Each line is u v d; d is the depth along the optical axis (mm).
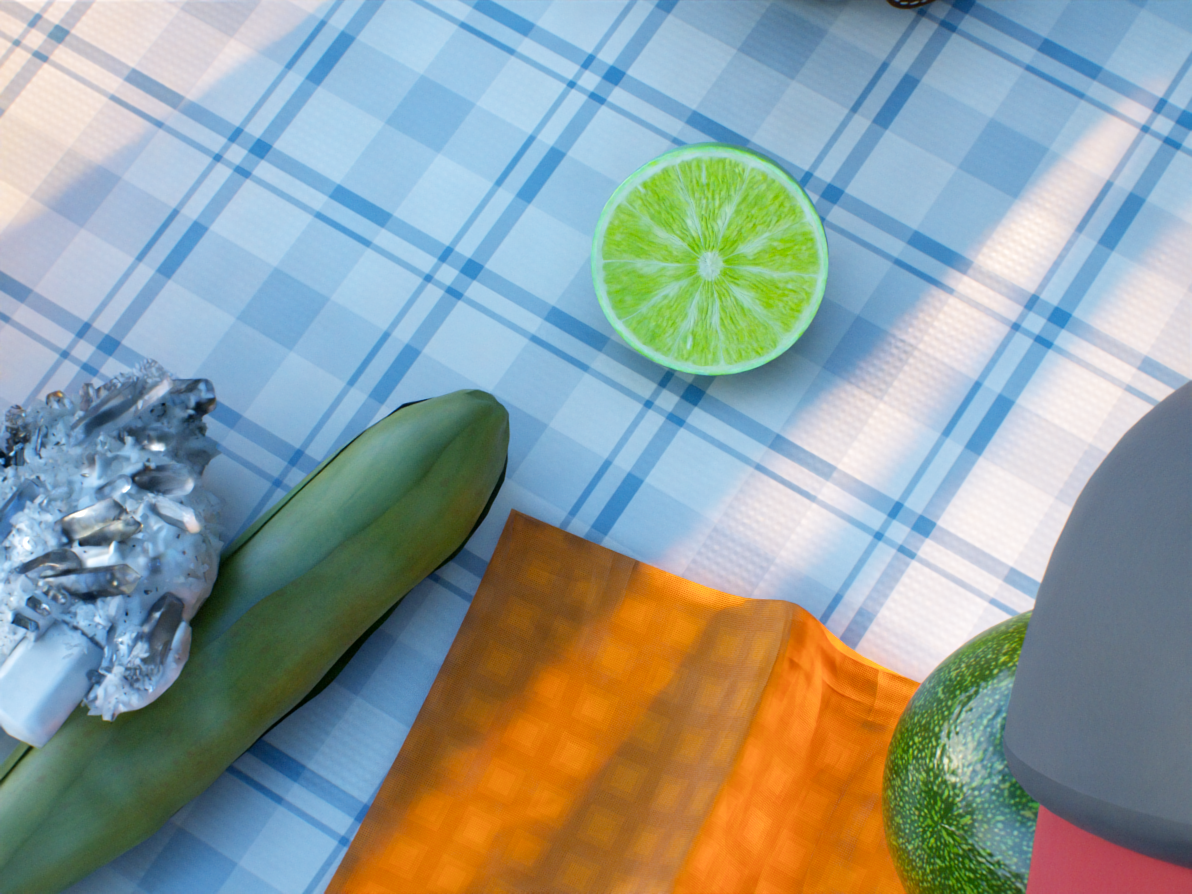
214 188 726
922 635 673
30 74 740
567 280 712
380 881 654
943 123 724
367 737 670
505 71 735
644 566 680
